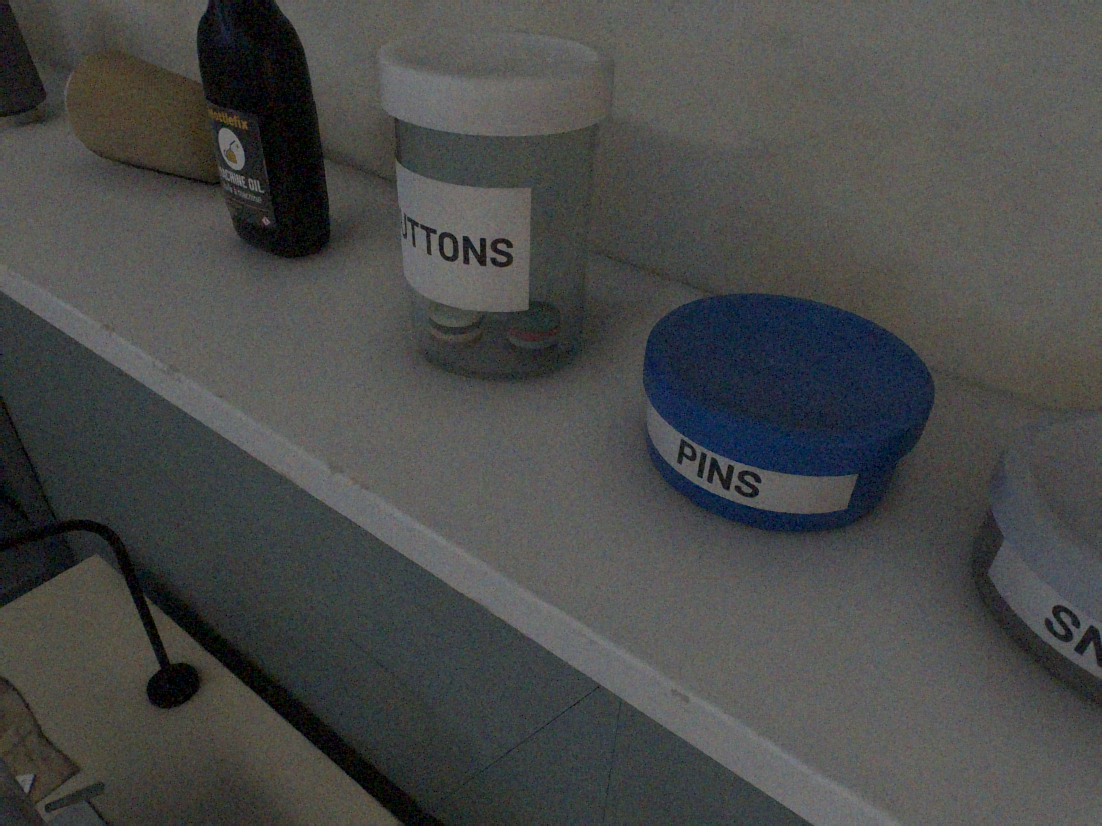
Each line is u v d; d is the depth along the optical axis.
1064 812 0.175
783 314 0.275
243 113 0.337
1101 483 0.207
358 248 0.395
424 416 0.283
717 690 0.196
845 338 0.263
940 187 0.297
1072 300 0.287
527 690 0.663
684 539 0.238
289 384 0.295
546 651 0.617
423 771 0.893
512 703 0.690
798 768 0.182
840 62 0.298
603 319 0.347
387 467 0.259
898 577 0.229
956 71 0.277
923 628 0.215
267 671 1.081
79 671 1.017
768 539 0.240
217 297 0.347
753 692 0.196
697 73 0.334
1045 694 0.199
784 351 0.255
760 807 0.539
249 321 0.332
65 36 0.640
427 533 0.237
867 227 0.320
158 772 0.914
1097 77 0.254
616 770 0.633
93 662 1.029
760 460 0.221
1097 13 0.247
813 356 0.253
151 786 0.901
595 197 0.394
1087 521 0.194
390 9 0.420
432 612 0.704
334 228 0.413
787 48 0.307
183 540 1.046
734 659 0.204
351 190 0.458
